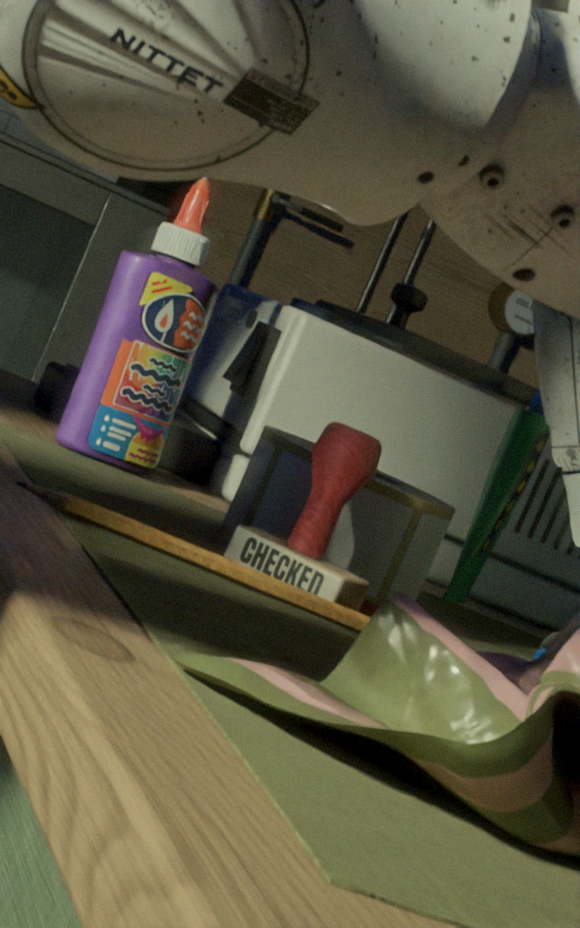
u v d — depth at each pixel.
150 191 3.120
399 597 0.537
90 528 0.677
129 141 0.393
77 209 2.451
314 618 0.697
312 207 3.187
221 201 3.137
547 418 0.789
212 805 0.386
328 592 0.720
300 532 0.735
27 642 0.483
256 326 1.016
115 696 0.443
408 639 0.531
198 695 0.479
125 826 0.364
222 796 0.396
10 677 0.486
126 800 0.370
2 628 0.513
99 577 0.594
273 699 0.470
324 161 0.405
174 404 0.925
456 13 0.402
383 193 0.420
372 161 0.408
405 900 0.374
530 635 0.976
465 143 0.413
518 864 0.448
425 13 0.396
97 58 0.376
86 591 0.560
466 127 0.411
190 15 0.369
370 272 3.241
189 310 0.910
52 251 3.047
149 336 0.896
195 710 0.466
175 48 0.375
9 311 3.052
